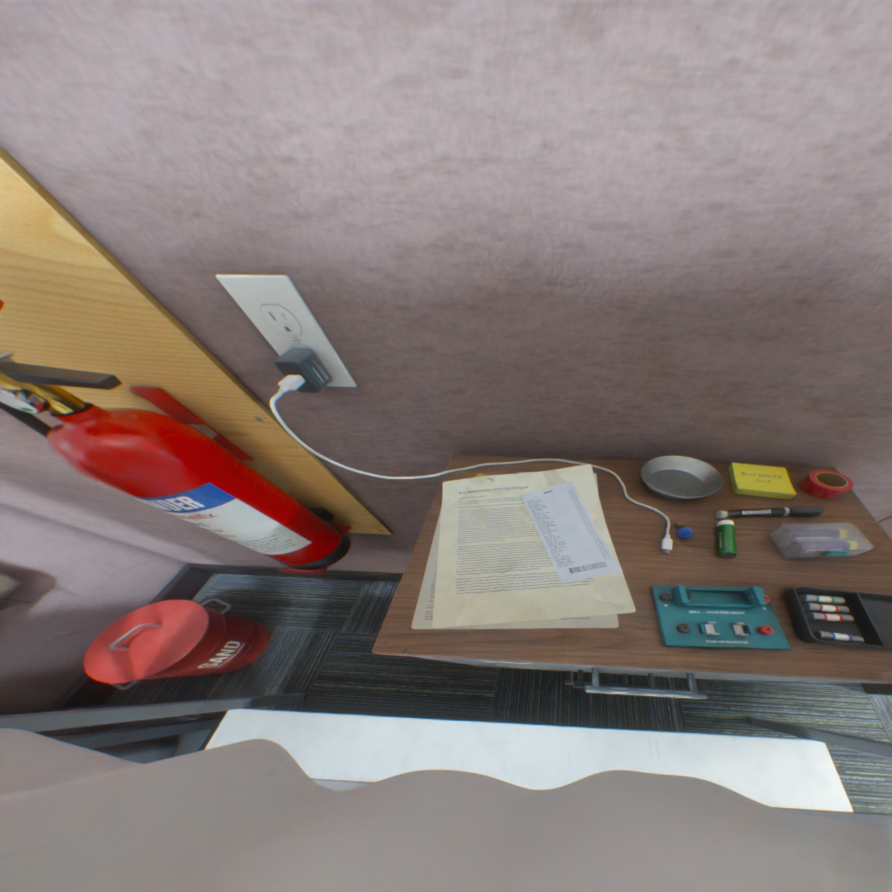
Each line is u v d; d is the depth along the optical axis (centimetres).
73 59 17.4
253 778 17.0
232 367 35.3
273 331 30.8
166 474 36.1
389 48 16.6
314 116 18.7
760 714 89.5
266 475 54.1
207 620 82.5
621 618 29.9
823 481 41.4
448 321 29.4
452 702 91.9
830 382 33.1
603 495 40.3
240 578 118.6
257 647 98.3
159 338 31.6
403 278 26.3
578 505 38.1
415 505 62.9
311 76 17.5
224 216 23.2
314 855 10.3
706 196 20.9
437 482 54.8
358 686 94.7
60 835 10.5
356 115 18.6
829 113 17.7
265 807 15.8
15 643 76.5
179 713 59.6
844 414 36.8
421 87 17.6
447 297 27.5
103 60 17.3
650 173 20.1
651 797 15.3
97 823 11.3
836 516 37.8
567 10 15.4
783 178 20.0
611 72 16.9
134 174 21.4
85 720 47.2
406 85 17.6
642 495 40.3
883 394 34.0
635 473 42.9
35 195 22.1
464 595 31.3
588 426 40.7
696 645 27.5
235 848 12.7
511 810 15.6
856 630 28.8
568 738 68.0
